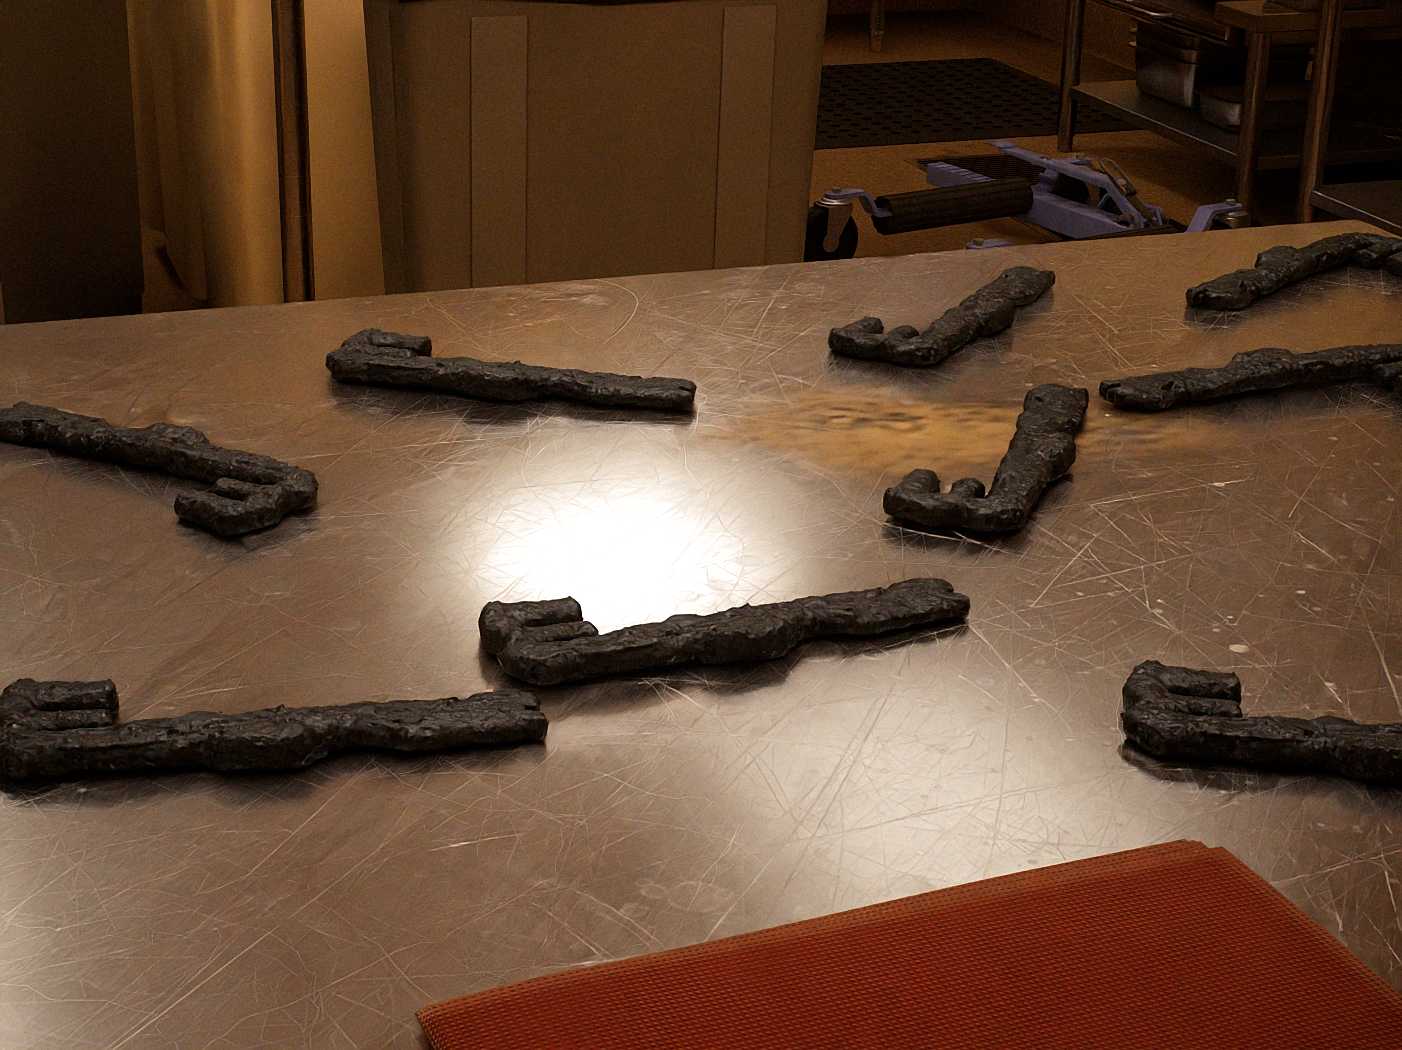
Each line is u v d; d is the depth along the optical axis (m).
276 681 0.658
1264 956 0.527
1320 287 1.051
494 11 2.712
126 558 0.736
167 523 0.763
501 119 2.763
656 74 2.810
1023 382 0.917
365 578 0.726
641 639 0.667
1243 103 4.462
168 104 3.606
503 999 0.505
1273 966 0.523
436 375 0.887
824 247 4.166
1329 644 0.697
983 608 0.716
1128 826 0.593
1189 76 4.850
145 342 0.938
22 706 0.620
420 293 1.010
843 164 4.997
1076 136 5.301
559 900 0.553
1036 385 0.914
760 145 2.890
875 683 0.665
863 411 0.881
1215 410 0.892
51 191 3.224
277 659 0.671
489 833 0.582
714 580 0.731
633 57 2.792
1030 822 0.593
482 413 0.869
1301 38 4.503
